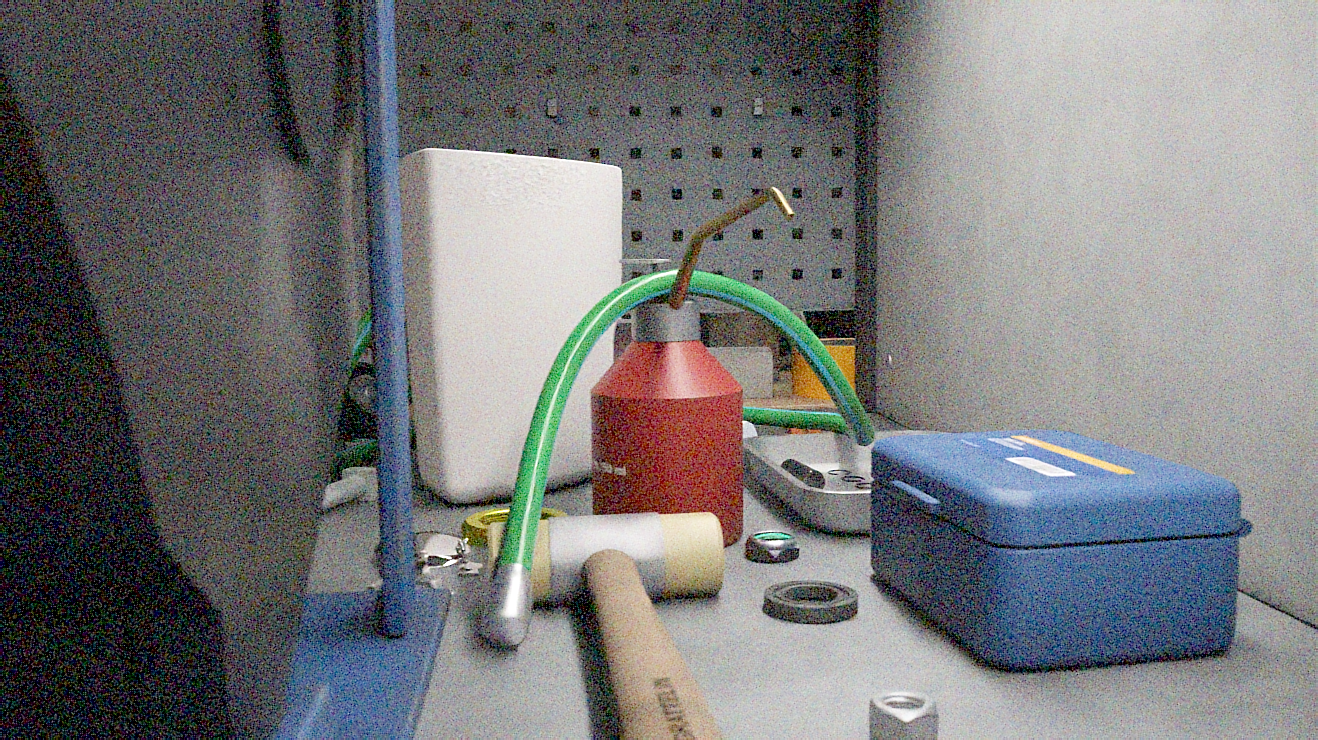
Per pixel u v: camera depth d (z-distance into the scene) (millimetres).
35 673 228
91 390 180
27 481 187
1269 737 329
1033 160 656
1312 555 421
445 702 366
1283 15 429
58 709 230
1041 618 378
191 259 217
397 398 397
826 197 1077
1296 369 427
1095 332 587
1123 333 558
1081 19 592
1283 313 434
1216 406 480
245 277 256
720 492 544
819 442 730
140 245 190
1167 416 519
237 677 241
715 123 1059
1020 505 374
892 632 427
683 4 1045
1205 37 481
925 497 423
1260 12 443
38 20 152
